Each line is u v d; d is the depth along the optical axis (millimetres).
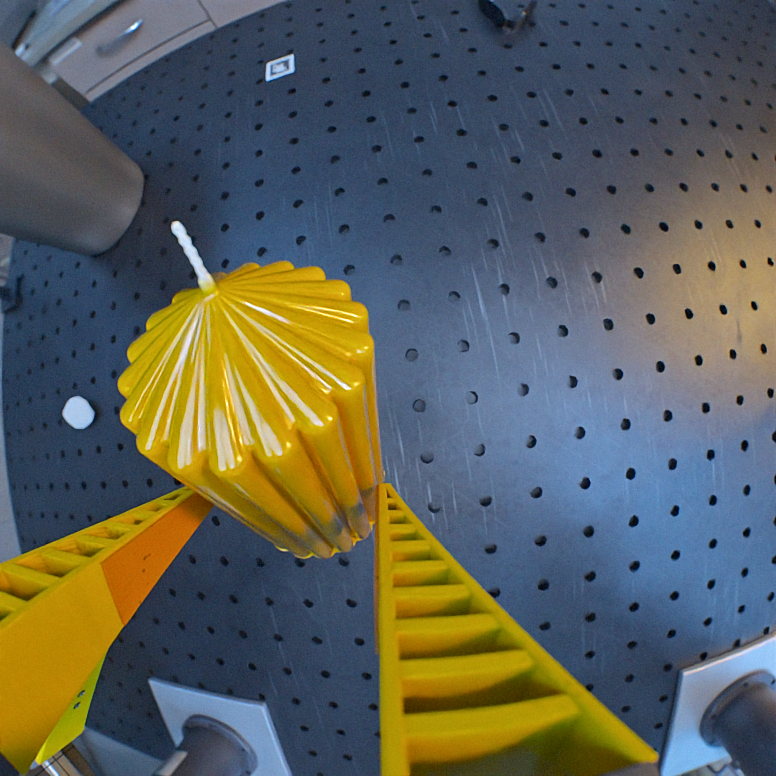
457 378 331
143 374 66
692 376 289
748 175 276
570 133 319
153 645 382
